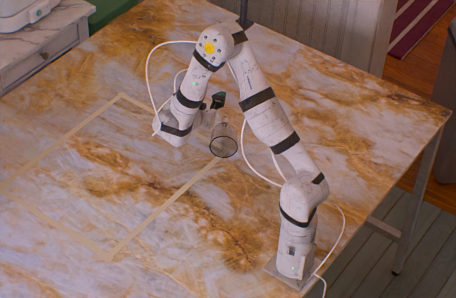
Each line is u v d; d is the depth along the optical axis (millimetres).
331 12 3356
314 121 2704
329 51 3479
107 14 3326
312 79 2859
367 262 3395
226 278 2235
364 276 3342
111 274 2228
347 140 2646
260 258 2289
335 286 3301
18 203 2394
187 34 3014
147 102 2736
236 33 2004
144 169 2515
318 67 2909
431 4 4752
